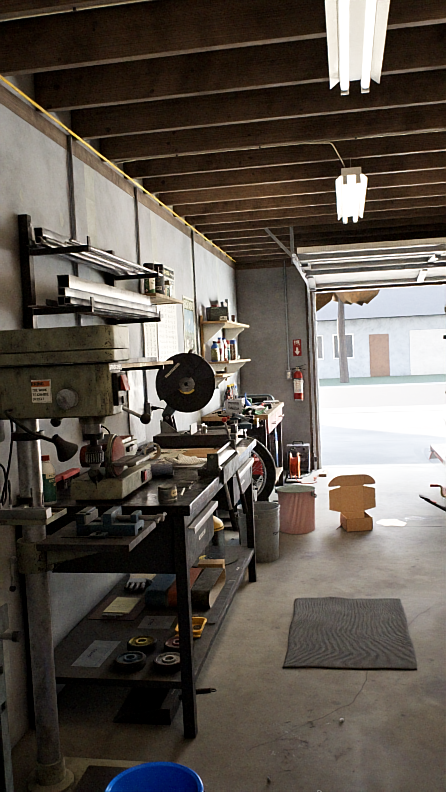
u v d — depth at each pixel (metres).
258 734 2.616
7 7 2.140
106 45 2.506
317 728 2.638
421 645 3.328
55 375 2.097
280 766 2.405
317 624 3.623
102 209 3.792
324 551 4.967
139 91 2.907
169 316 5.139
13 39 2.564
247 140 3.646
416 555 4.767
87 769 2.346
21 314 2.796
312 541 5.242
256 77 2.821
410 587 4.139
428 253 6.307
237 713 2.777
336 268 7.437
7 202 2.709
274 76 2.809
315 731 2.618
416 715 2.696
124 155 3.763
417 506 6.221
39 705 2.228
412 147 3.893
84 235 3.513
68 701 2.937
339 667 3.129
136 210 4.386
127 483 2.695
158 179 4.562
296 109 3.198
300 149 3.999
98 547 2.041
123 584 3.763
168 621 3.204
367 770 2.357
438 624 3.569
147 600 3.376
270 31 2.405
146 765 1.997
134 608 3.385
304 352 8.323
